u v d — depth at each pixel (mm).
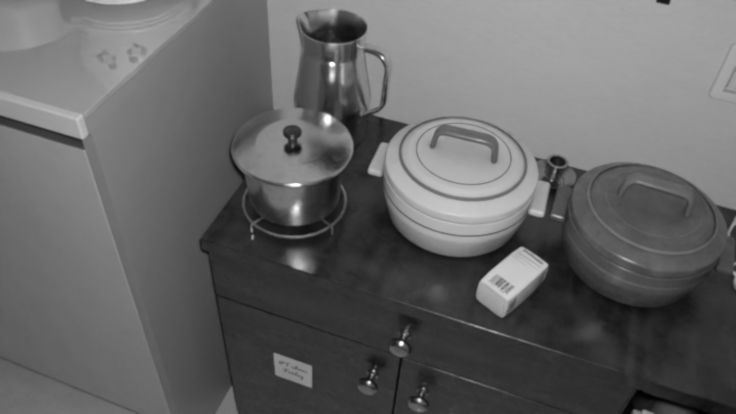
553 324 875
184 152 990
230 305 1070
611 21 935
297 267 924
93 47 823
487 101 1094
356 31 1042
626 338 864
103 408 1423
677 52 930
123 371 1197
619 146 1063
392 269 929
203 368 1293
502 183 898
